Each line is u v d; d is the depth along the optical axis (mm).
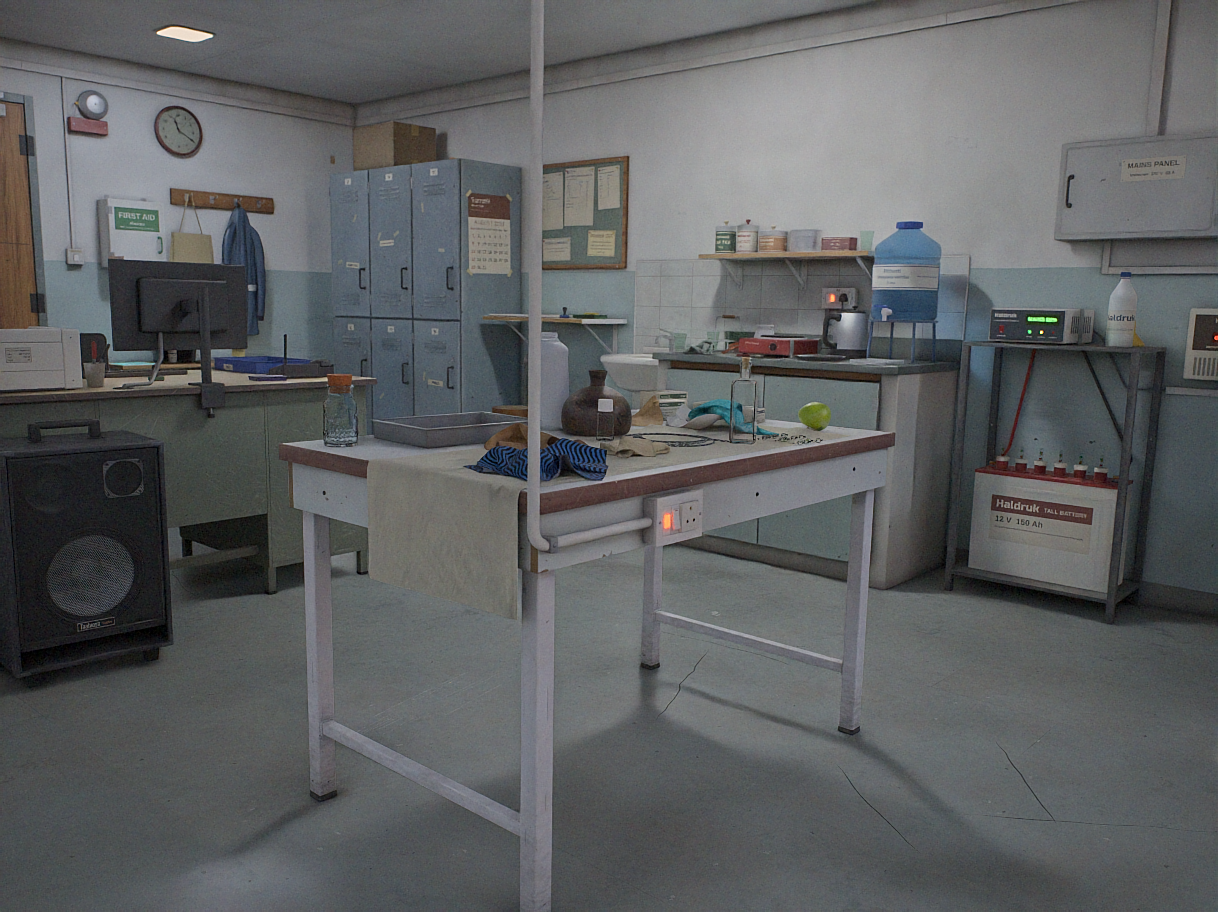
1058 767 2373
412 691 2754
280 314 6374
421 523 1744
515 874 1881
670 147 4951
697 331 4952
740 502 1993
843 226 4382
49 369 3032
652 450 1977
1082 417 3812
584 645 3156
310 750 2142
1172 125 3515
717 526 1943
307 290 6495
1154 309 3612
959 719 2641
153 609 2905
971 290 4041
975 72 3942
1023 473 3747
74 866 1878
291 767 2293
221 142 5958
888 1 4144
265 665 2927
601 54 5147
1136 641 3305
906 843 2020
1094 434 3790
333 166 6528
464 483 1661
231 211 6054
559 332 5584
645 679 2879
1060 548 3653
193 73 5778
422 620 3370
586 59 5249
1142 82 3562
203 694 2704
